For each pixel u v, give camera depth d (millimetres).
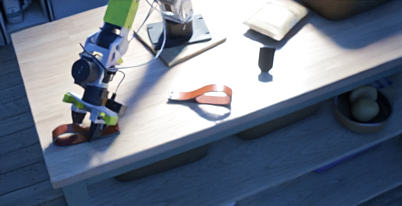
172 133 1296
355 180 1953
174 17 1533
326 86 1354
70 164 1263
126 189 1658
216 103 1349
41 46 1659
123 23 1256
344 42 1471
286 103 1340
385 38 1458
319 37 1504
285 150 1686
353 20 1543
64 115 1400
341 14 1528
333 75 1373
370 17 1543
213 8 1693
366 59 1402
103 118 1251
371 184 1927
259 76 1412
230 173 1648
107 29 1285
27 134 2598
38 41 1683
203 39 1540
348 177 1969
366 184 1931
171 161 1658
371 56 1408
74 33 1690
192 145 1364
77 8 3194
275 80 1391
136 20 1699
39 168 2414
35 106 1443
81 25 1720
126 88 1450
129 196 1635
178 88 1421
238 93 1373
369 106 1693
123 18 1259
